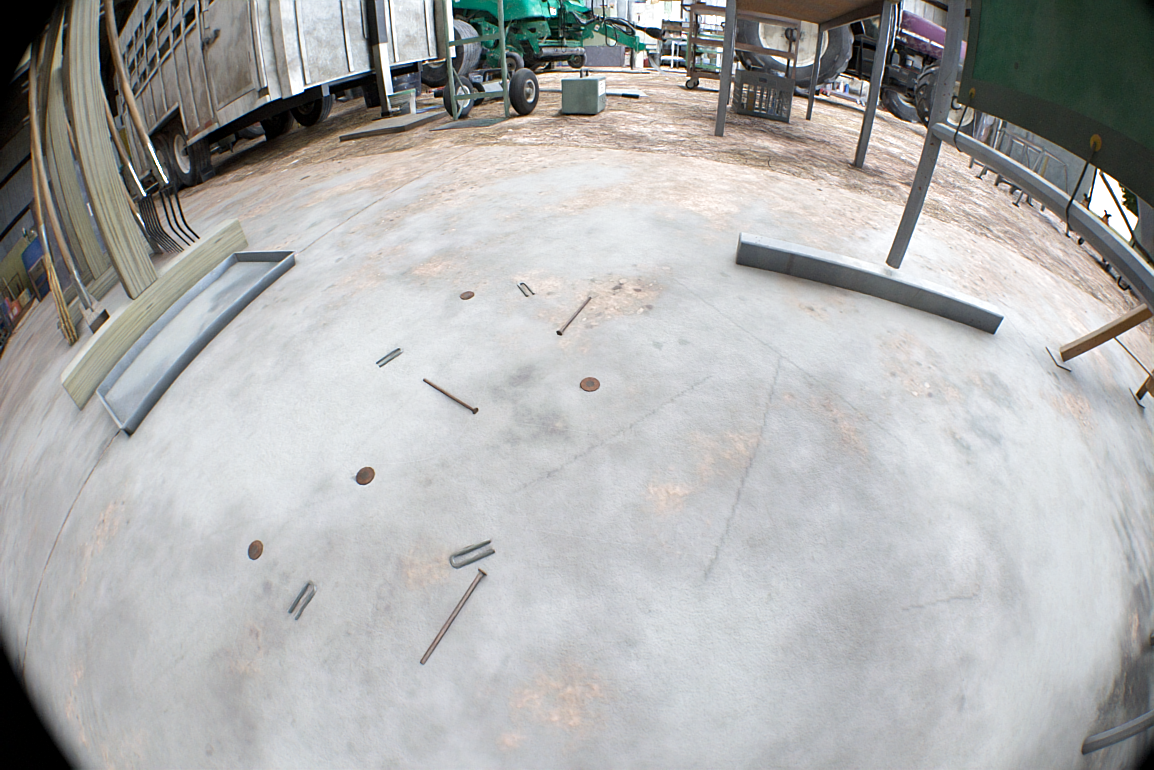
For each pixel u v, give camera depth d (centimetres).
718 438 38.6
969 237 90.2
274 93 155.3
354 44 194.8
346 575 27.3
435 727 19.7
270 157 214.4
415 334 50.1
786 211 83.6
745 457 36.9
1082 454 32.5
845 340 49.9
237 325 53.3
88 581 15.9
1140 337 63.1
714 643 24.9
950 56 30.1
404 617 25.5
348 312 54.3
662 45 868.3
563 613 26.8
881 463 35.6
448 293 56.9
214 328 50.7
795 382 44.1
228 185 166.7
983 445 36.1
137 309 50.3
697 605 27.2
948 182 153.6
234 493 31.1
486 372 45.0
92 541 20.0
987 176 238.4
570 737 20.1
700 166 106.5
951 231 90.8
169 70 133.8
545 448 37.7
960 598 24.1
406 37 237.2
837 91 617.8
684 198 85.4
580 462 36.7
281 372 44.8
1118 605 14.6
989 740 13.2
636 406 41.6
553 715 21.3
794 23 244.6
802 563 29.0
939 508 31.1
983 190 168.2
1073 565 21.9
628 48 902.7
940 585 25.5
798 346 48.8
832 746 17.9
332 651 22.4
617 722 21.0
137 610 17.7
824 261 58.1
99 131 24.0
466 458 36.7
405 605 26.2
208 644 19.1
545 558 30.0
